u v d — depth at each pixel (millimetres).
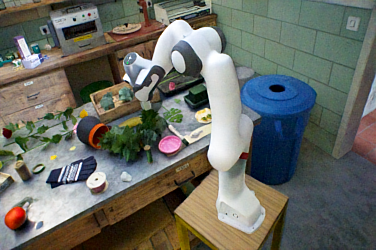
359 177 2176
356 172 2221
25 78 2468
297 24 2281
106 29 3232
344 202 2007
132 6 3278
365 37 1808
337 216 1921
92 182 1132
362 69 1897
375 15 1711
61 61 2556
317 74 2265
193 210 1137
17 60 2613
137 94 1117
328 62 2133
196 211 1131
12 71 2497
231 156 852
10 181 1242
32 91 2531
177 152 1291
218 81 790
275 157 2026
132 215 1842
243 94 2026
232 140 853
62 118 1683
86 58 2686
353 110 2090
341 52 2006
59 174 1239
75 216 1063
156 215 1819
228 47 3320
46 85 2575
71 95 2747
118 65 2900
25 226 1044
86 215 1097
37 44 2791
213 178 1269
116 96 1815
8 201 1162
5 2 2612
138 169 1228
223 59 780
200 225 1075
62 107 2751
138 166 1244
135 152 1268
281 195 1145
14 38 2525
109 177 1208
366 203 1979
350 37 1908
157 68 970
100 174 1166
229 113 833
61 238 1099
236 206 1025
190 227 1099
